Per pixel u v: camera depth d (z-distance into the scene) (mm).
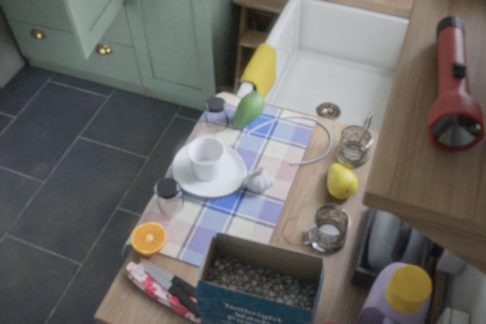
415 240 913
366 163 1159
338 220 1043
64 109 2563
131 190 2235
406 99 443
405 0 1588
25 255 2028
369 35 1670
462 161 398
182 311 931
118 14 2208
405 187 382
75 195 2219
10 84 2691
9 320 1850
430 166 395
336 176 1063
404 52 484
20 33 2562
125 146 2401
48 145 2407
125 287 970
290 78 1731
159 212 1076
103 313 936
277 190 1111
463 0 543
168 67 2367
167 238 1036
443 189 380
